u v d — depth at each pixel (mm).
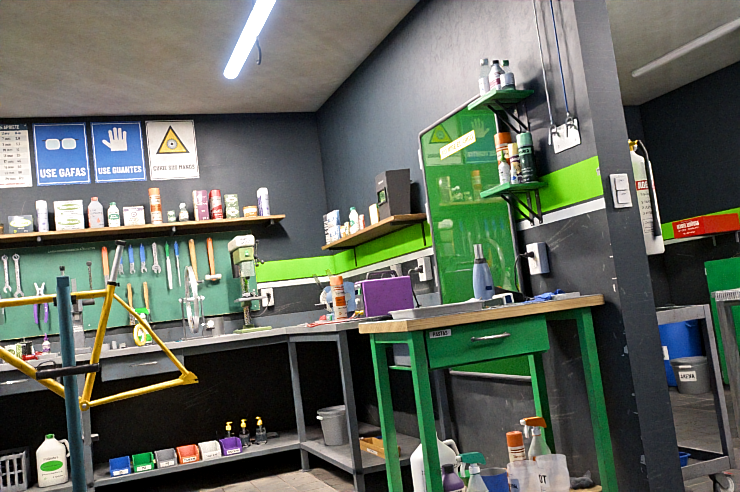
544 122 2742
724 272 5147
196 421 4785
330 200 5220
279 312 5072
